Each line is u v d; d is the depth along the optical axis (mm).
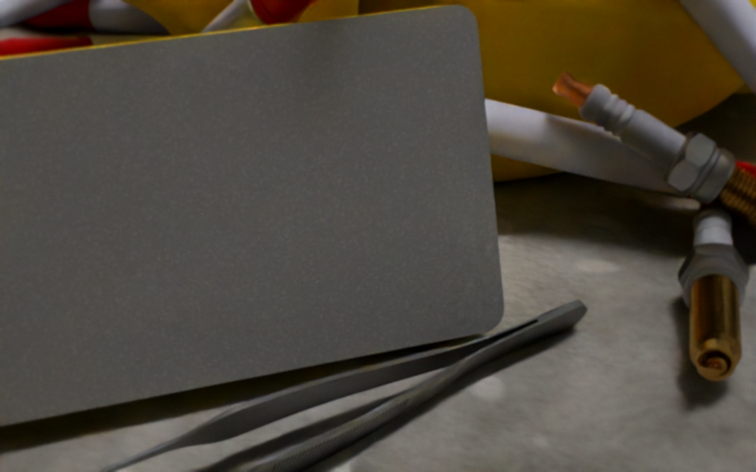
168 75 346
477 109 372
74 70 339
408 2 423
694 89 443
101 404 350
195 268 353
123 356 350
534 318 377
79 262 344
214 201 353
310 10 401
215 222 354
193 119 349
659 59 434
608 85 434
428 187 370
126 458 326
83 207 343
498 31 419
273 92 355
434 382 358
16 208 338
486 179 375
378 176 366
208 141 351
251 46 352
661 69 436
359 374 353
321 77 358
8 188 337
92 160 343
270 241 359
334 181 362
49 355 345
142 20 510
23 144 337
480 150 374
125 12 510
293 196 359
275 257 360
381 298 370
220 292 356
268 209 358
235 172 354
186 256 352
